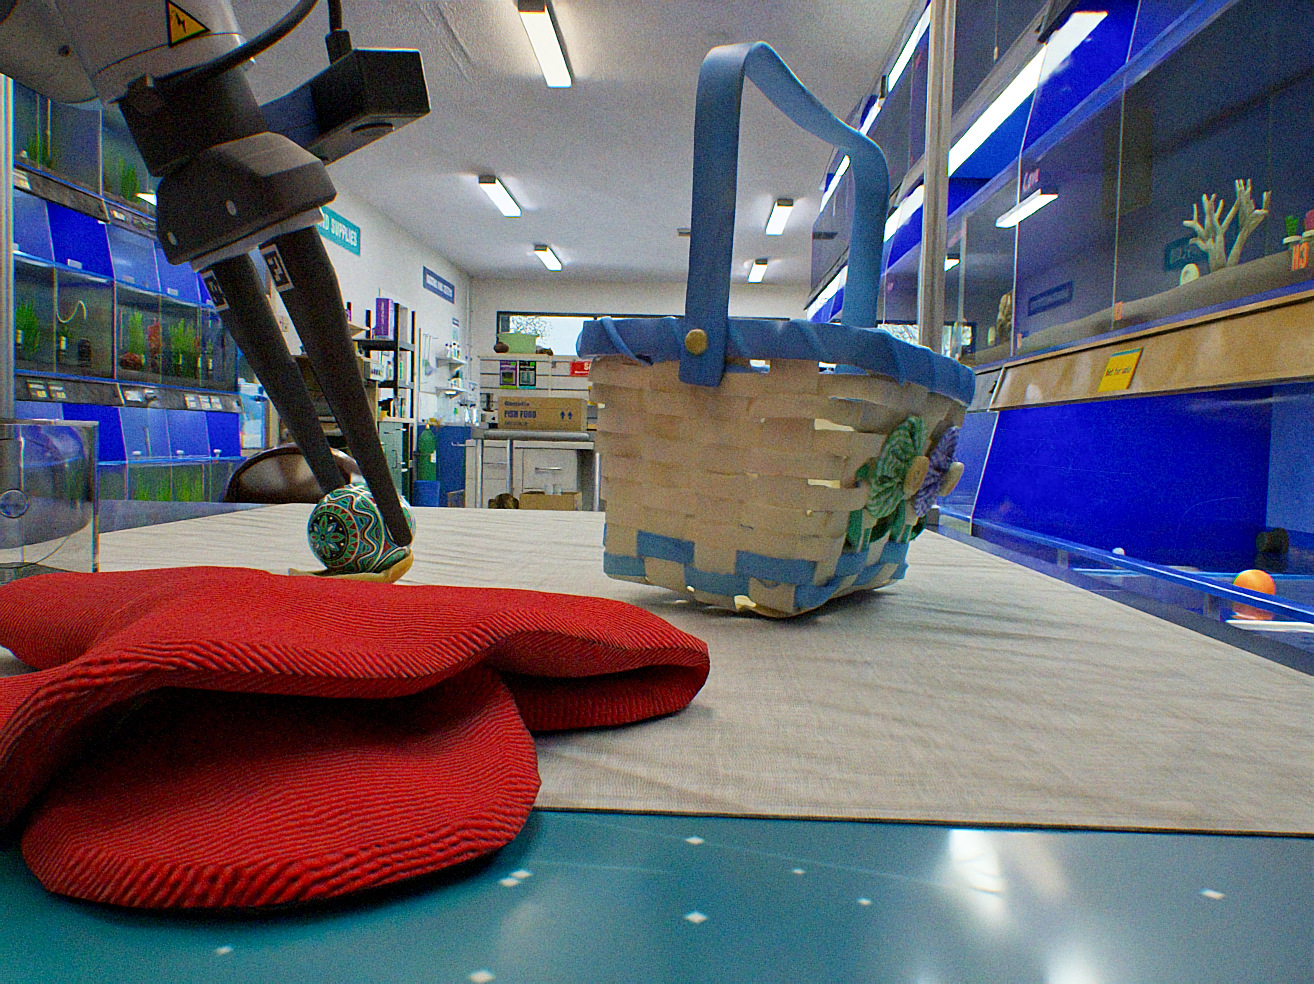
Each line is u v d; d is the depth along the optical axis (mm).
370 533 488
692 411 452
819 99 6284
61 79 534
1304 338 903
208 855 174
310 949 161
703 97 430
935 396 475
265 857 174
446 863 184
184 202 464
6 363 1099
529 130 7076
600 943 165
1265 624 995
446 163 7997
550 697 282
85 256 3559
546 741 270
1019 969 161
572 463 5742
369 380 7588
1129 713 315
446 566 620
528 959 160
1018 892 188
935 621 470
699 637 418
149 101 423
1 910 171
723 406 445
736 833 213
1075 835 217
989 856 205
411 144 7494
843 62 5663
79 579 345
